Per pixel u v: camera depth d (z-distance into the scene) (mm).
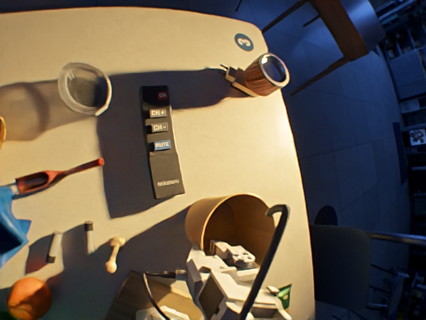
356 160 2084
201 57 335
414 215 4022
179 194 288
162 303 269
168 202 301
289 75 1536
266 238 276
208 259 177
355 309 584
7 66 170
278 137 421
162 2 988
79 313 216
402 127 3796
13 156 184
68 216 225
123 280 258
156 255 287
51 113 212
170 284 294
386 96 3194
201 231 212
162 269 290
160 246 291
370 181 2308
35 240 196
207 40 343
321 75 1214
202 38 337
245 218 322
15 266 176
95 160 221
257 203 270
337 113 1909
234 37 375
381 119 2791
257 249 279
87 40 231
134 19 269
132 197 274
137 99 279
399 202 3233
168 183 279
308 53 1732
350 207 1963
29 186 195
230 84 364
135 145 278
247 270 172
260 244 281
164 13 297
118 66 261
